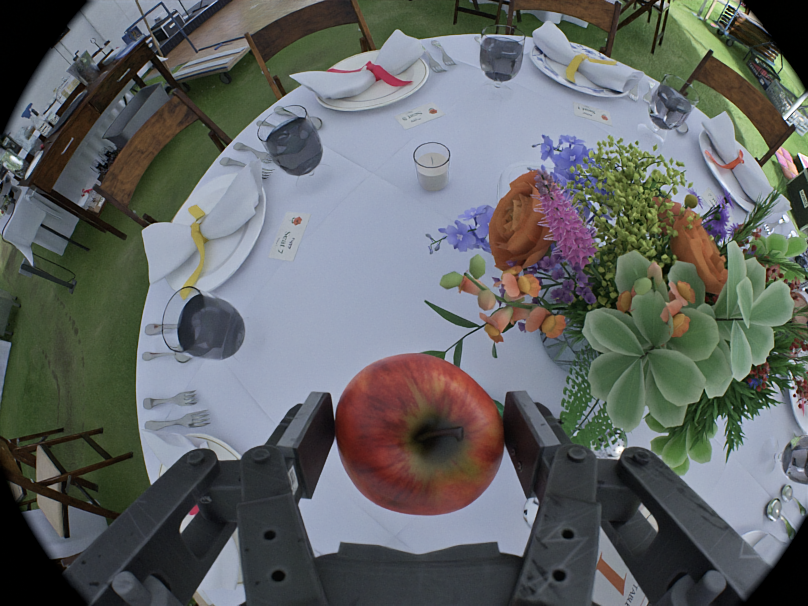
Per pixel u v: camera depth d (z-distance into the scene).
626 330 0.120
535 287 0.146
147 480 1.060
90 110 0.941
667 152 0.437
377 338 0.390
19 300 1.688
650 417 0.243
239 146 0.533
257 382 0.388
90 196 1.262
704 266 0.123
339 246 0.433
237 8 2.819
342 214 0.449
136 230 1.545
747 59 1.729
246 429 0.370
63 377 1.300
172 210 1.519
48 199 1.053
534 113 0.481
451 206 0.435
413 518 0.320
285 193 0.476
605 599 0.136
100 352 1.309
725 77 0.566
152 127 0.684
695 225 0.141
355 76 0.499
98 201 1.247
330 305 0.409
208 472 0.058
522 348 0.368
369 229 0.436
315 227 0.448
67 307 1.475
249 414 0.376
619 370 0.139
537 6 0.782
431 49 0.575
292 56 1.915
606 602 0.133
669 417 0.113
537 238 0.180
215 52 1.882
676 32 1.806
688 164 0.426
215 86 1.964
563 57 0.501
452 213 0.431
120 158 0.640
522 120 0.477
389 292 0.406
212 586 0.250
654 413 0.122
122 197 0.681
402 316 0.395
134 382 1.223
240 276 0.439
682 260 0.140
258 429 0.369
